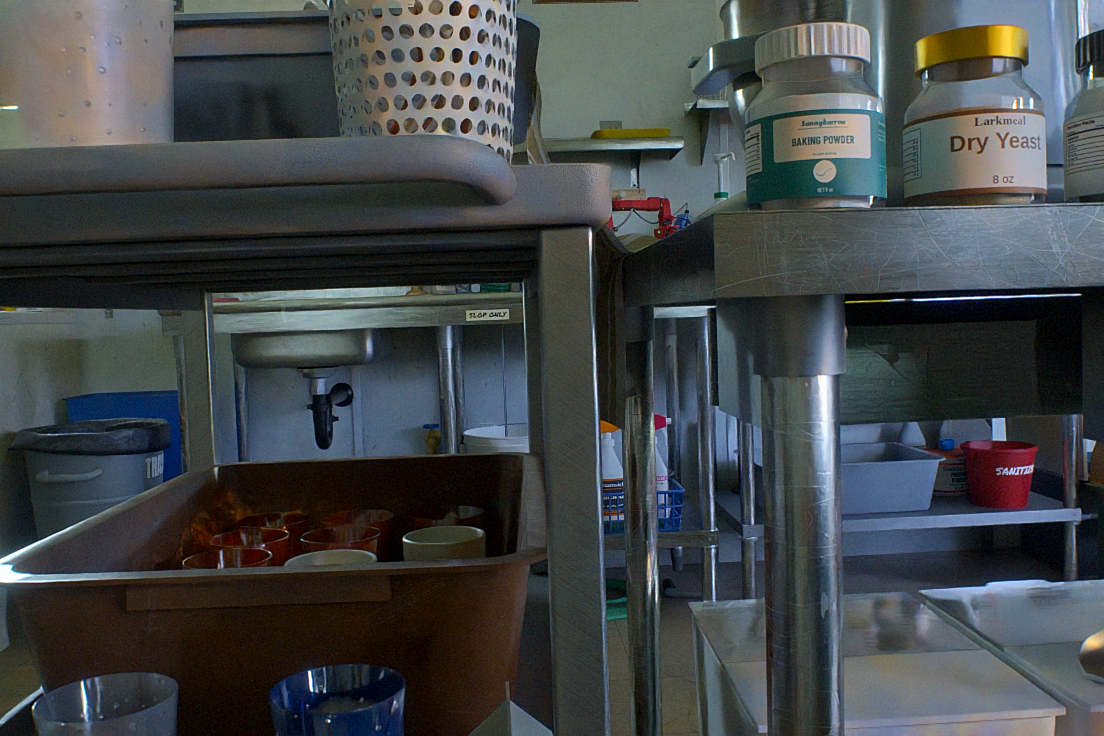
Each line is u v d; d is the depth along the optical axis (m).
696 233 0.502
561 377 0.520
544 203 0.505
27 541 2.750
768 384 0.512
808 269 0.463
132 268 0.679
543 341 0.520
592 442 0.523
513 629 0.677
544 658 0.890
